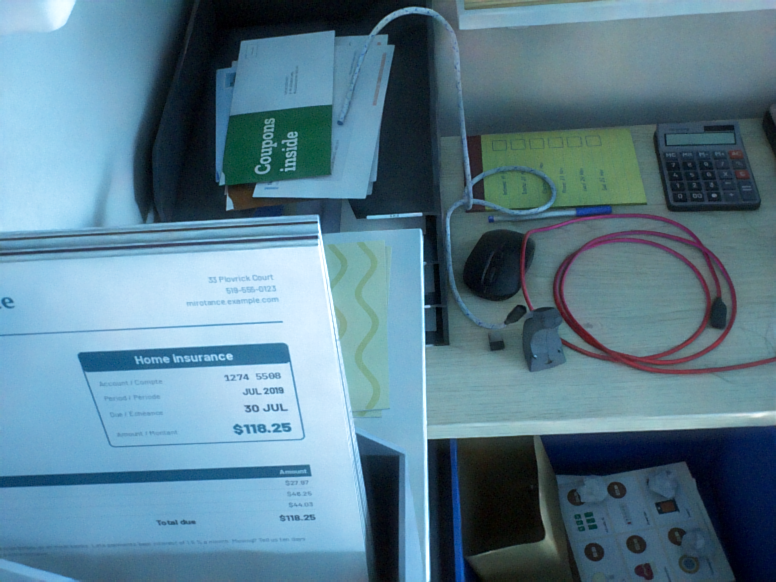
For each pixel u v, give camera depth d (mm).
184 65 887
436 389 911
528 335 899
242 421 326
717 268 988
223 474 342
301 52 959
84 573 378
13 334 306
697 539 1401
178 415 325
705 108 1168
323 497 348
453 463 1349
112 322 302
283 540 363
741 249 1004
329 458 336
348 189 811
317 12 1013
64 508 355
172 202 826
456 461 1355
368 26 1008
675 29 1079
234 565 373
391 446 392
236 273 289
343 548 365
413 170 839
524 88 1145
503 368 922
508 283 967
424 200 810
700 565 1417
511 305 977
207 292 294
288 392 318
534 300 979
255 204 817
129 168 790
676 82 1137
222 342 305
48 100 636
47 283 293
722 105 1164
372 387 576
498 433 891
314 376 313
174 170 837
